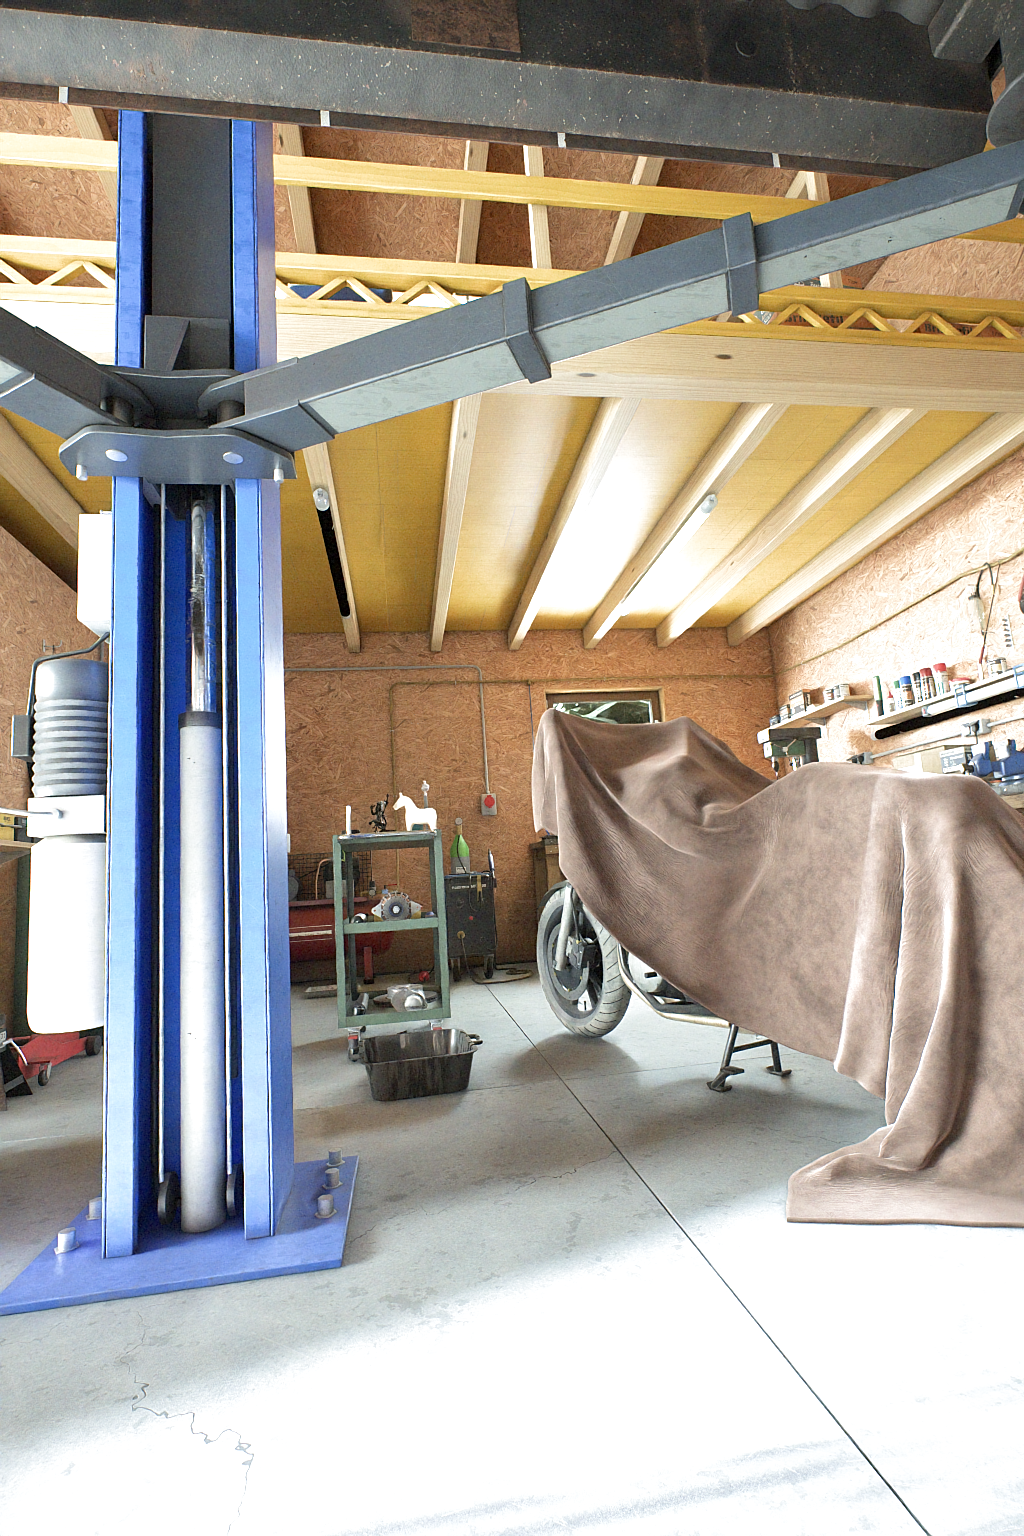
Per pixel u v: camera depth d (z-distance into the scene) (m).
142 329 1.618
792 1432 0.842
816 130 1.139
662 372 2.723
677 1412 0.886
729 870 2.082
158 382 1.456
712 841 2.080
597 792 2.431
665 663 6.124
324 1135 1.972
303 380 1.394
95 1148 1.988
